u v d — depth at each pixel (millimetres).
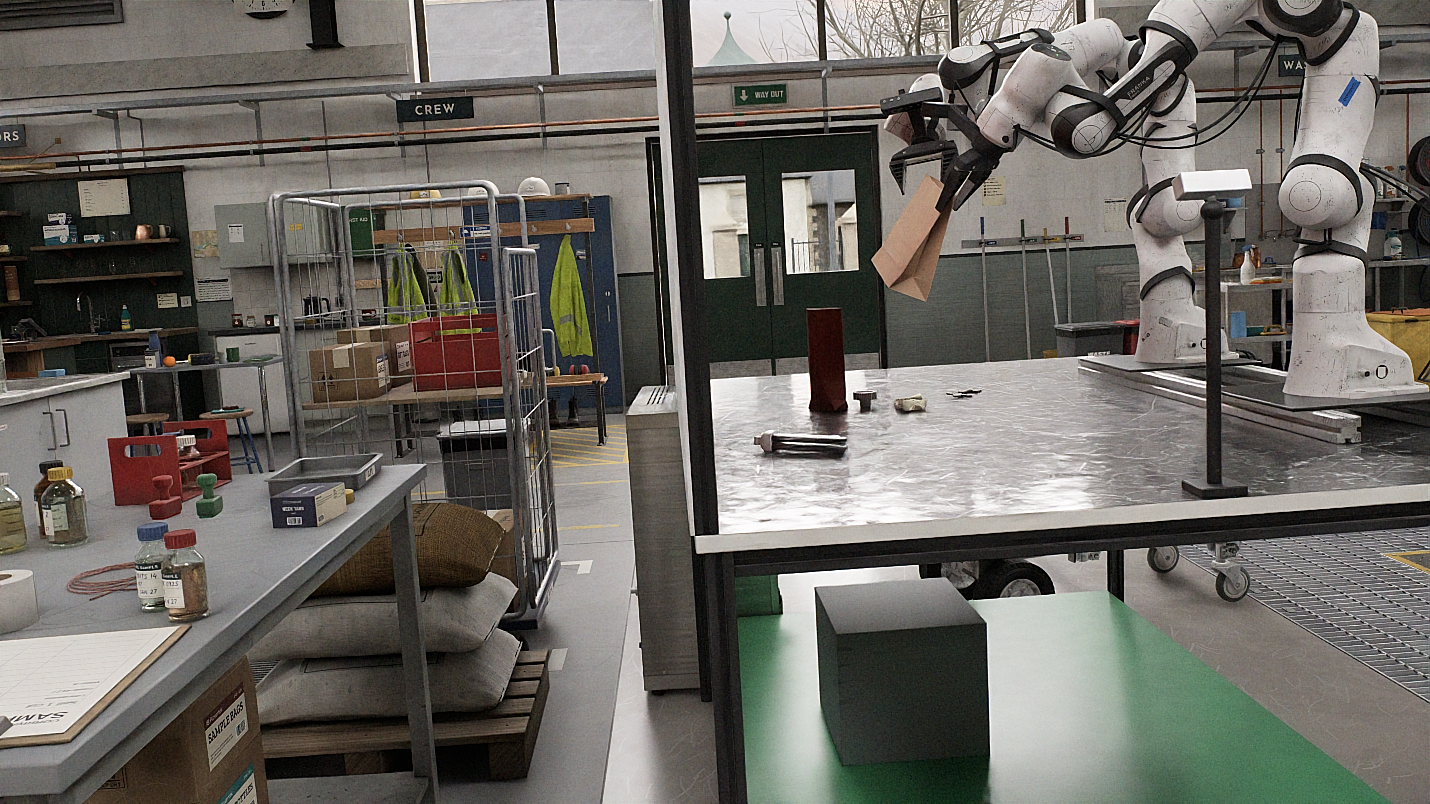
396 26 9432
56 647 1213
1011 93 1967
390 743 2741
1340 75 1802
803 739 2366
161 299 9599
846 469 1734
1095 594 3207
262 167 9524
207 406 9735
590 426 7880
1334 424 1701
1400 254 9568
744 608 3211
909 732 2229
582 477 6685
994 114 1993
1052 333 9915
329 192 3302
